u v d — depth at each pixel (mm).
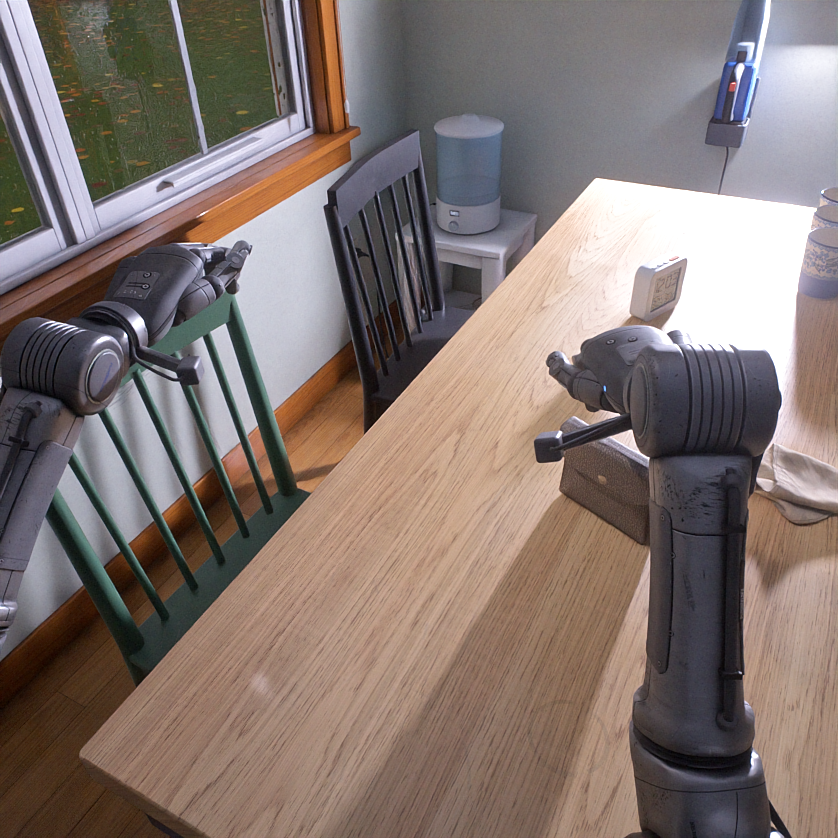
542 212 2279
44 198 1352
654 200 1537
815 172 1863
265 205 1799
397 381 1567
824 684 656
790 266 1283
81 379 599
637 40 1885
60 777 1381
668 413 432
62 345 600
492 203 2110
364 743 630
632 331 620
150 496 1041
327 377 2291
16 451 577
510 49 2047
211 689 676
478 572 772
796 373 1031
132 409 1610
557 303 1212
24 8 1227
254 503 1942
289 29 1815
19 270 1346
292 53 1849
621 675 671
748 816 441
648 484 736
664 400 431
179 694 674
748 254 1325
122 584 1714
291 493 1300
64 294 1325
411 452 929
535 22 1977
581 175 2154
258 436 2044
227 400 1146
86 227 1430
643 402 448
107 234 1478
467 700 658
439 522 832
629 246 1370
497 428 961
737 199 1524
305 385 2191
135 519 1712
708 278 1260
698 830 439
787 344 1090
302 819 582
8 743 1439
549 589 751
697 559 443
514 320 1175
